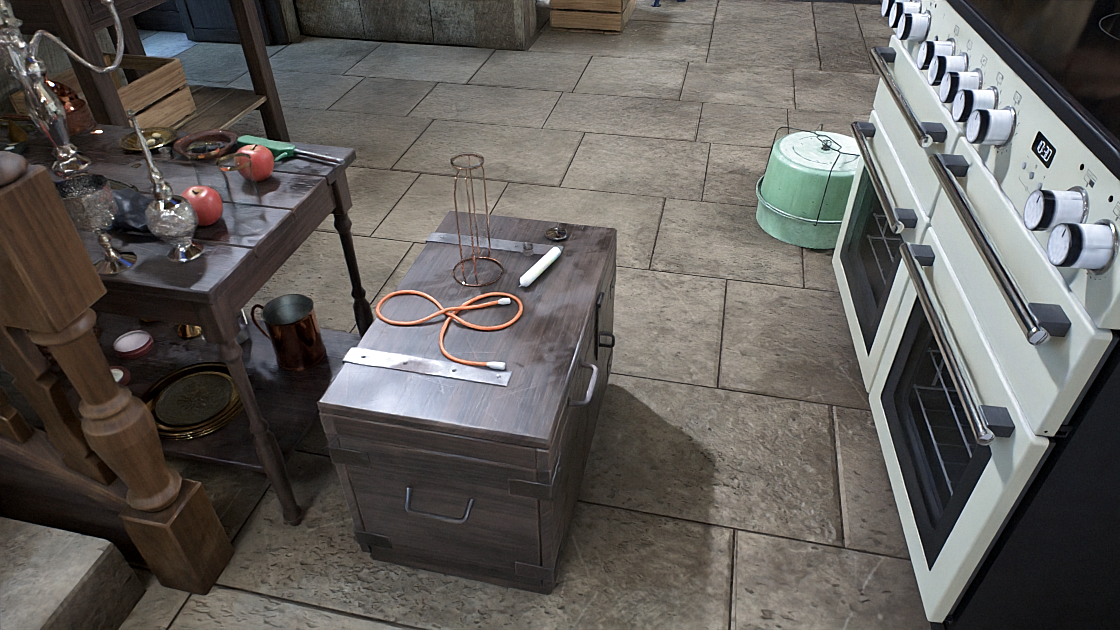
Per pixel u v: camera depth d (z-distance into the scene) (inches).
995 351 41.58
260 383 62.82
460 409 44.75
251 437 57.95
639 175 105.40
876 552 56.55
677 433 66.24
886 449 58.38
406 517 50.84
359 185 103.92
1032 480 39.35
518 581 52.68
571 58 144.26
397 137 116.40
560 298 53.52
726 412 68.23
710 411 68.36
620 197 100.41
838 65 139.60
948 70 48.81
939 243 51.44
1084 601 44.36
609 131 117.29
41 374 43.93
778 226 90.75
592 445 65.23
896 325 58.33
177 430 57.53
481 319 51.68
